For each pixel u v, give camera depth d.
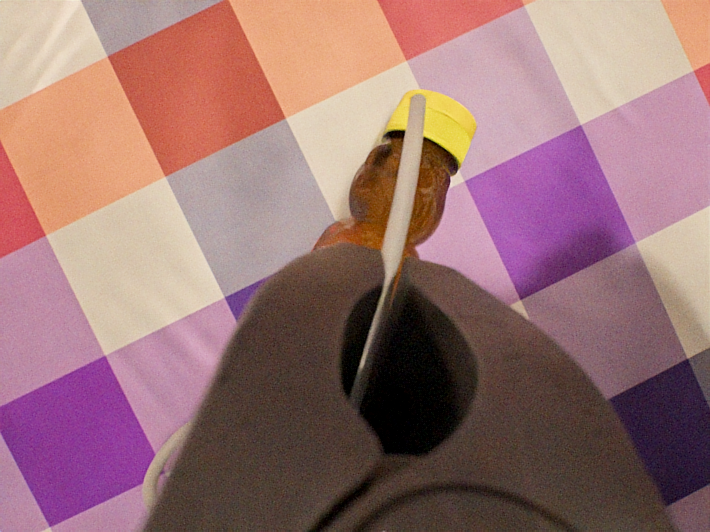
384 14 0.242
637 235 0.247
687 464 0.251
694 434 0.250
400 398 0.108
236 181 0.242
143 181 0.241
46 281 0.241
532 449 0.062
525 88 0.245
